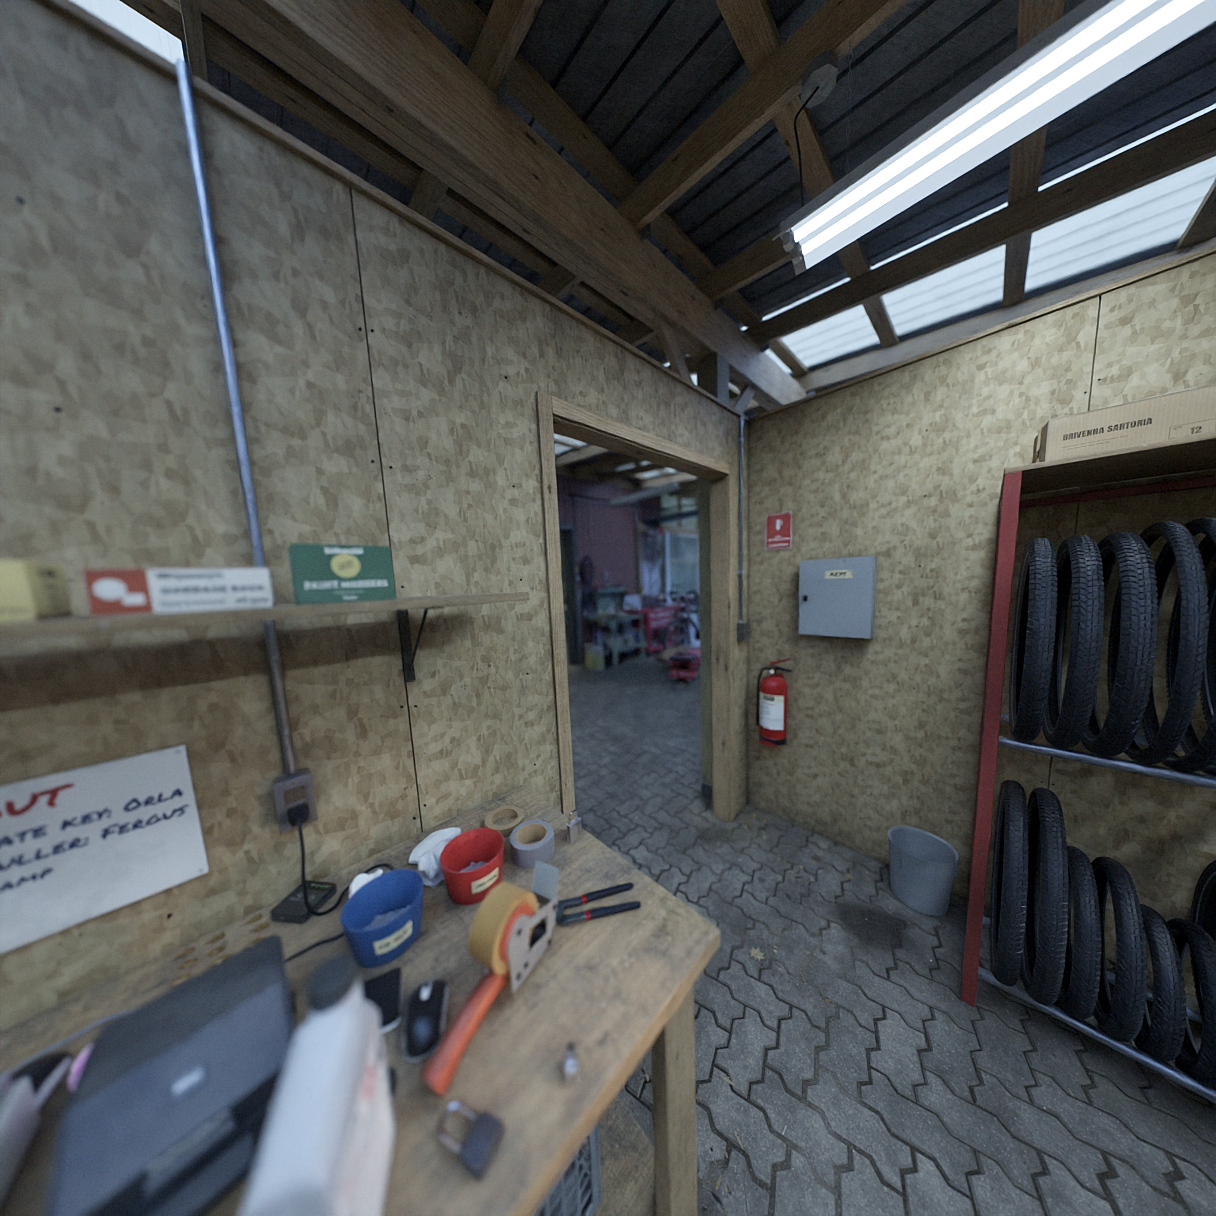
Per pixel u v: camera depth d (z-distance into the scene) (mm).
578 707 4394
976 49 1155
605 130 1384
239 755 720
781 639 2109
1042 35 764
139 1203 343
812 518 1921
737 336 2248
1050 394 1314
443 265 929
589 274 1519
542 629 1200
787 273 2059
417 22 983
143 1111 367
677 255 1898
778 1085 1068
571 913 691
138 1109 367
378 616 872
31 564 414
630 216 1593
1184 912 1231
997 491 1434
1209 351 1092
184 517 654
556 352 1178
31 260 538
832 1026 1201
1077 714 939
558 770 1279
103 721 605
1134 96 1264
